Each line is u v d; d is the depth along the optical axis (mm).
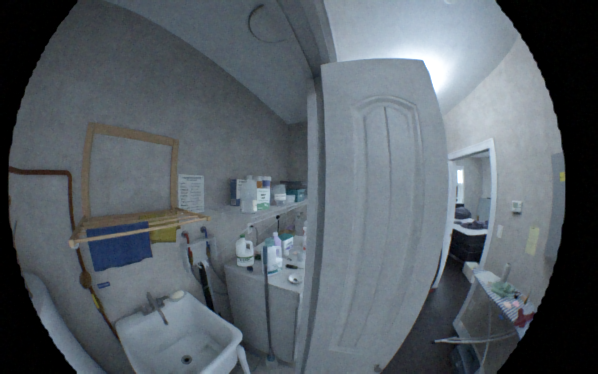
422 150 260
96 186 350
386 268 297
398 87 271
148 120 577
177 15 395
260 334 874
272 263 908
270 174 1924
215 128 1061
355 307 323
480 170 2361
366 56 825
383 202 307
